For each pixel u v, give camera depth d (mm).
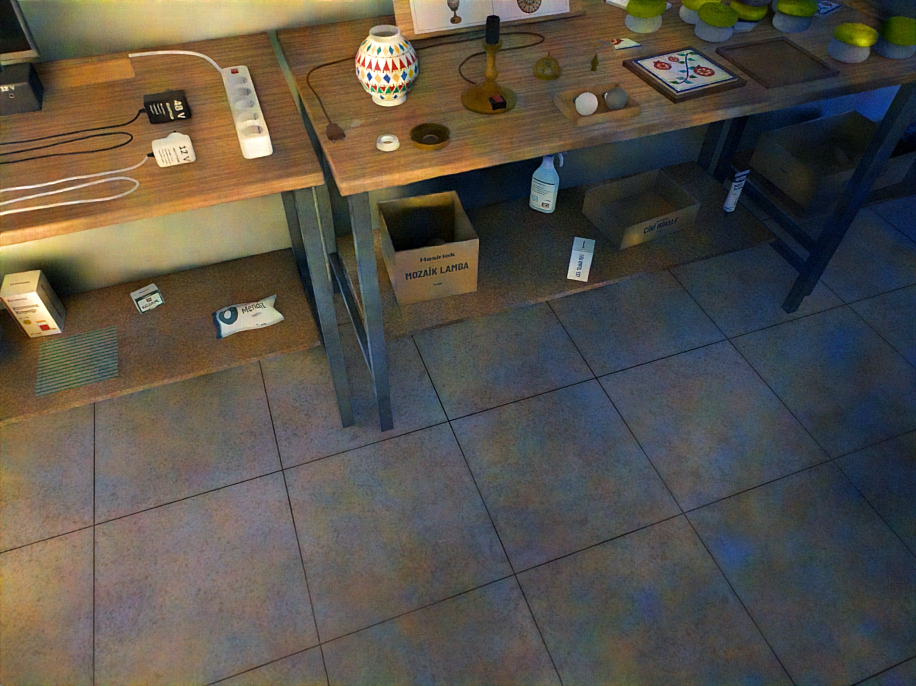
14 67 1347
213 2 1547
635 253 2089
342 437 1851
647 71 1472
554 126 1339
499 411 1917
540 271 2027
